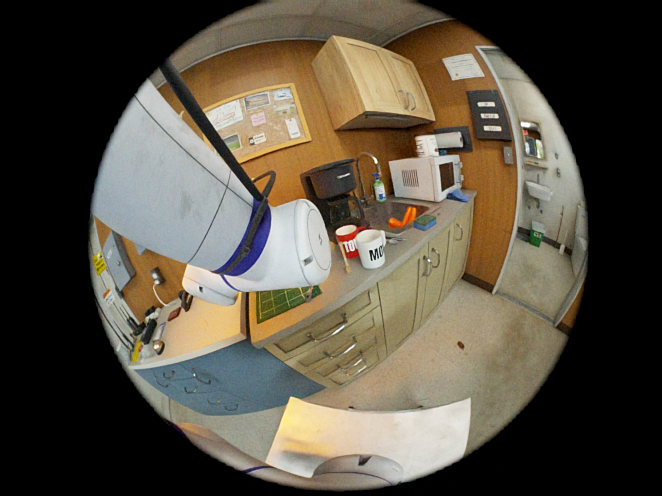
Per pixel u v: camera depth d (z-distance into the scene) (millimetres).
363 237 498
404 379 689
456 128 702
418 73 609
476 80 296
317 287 456
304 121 710
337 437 144
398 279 568
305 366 470
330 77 550
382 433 136
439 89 593
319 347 462
